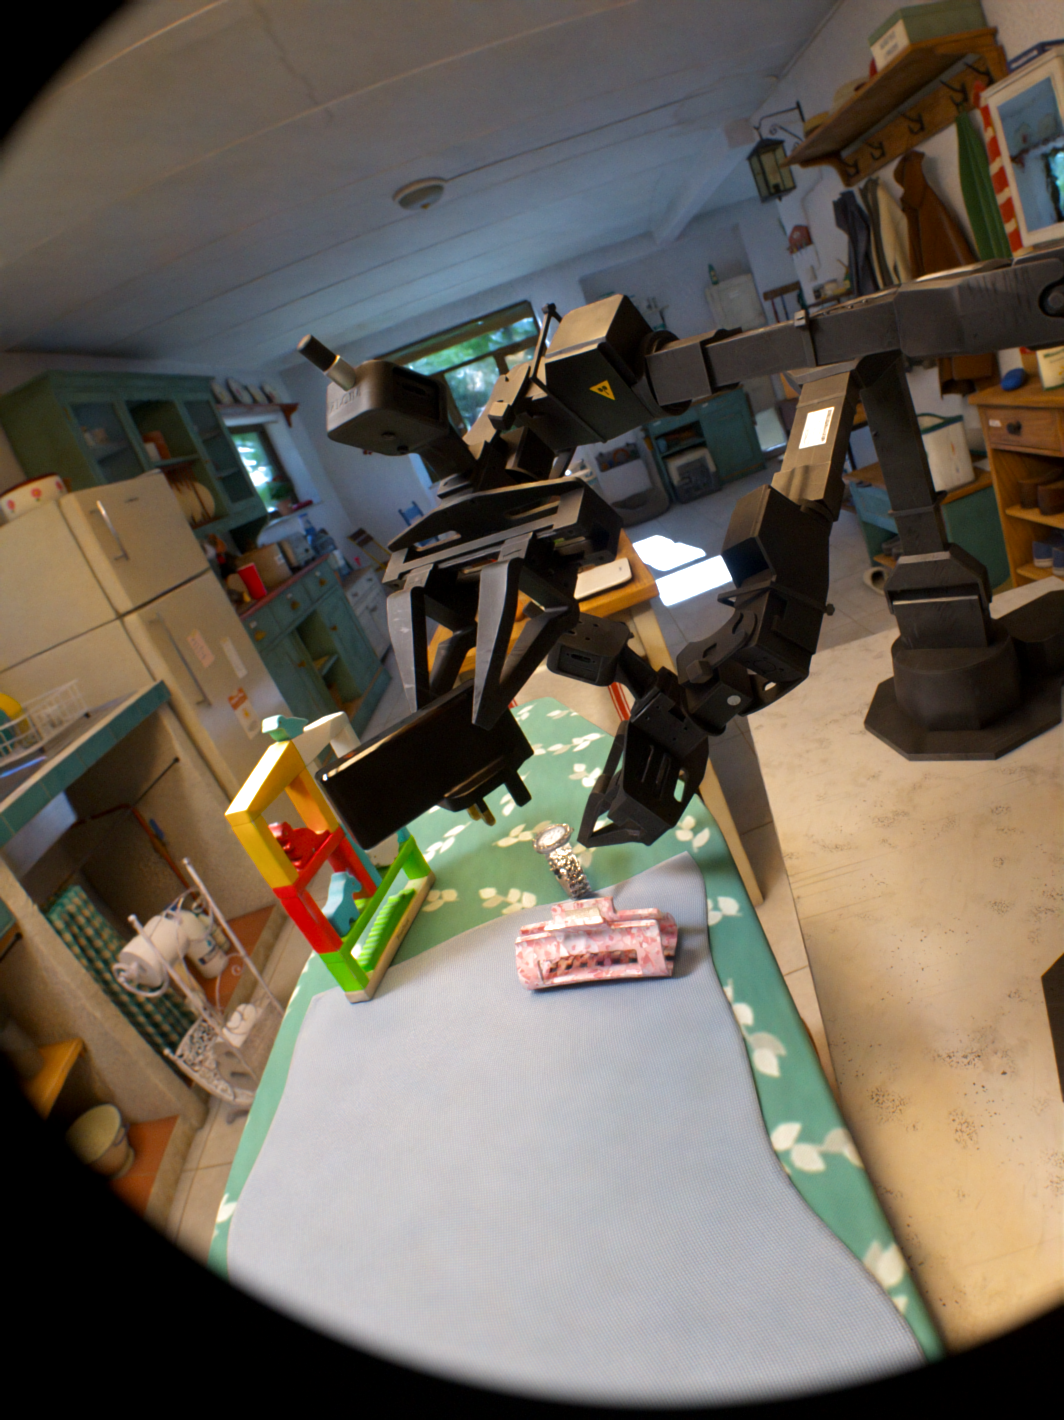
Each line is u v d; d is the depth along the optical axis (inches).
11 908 49.79
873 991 19.10
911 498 26.56
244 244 108.15
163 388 129.79
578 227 194.04
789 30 102.02
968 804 24.58
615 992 17.52
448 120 94.00
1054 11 61.77
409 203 115.68
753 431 253.35
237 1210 13.99
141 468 114.89
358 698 155.07
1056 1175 12.97
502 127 103.53
